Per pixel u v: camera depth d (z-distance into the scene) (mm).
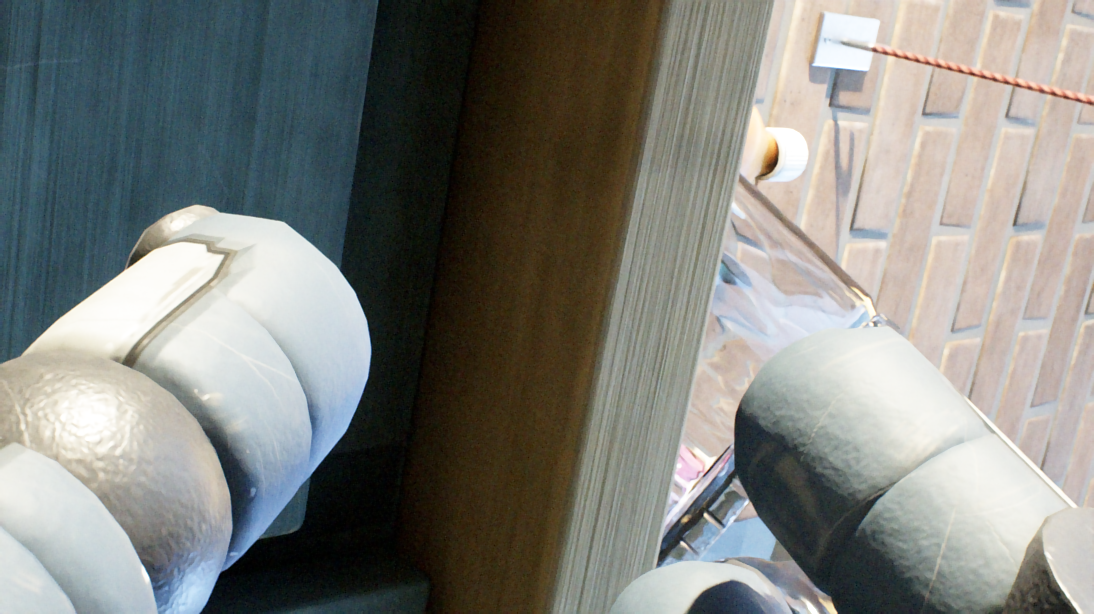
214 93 199
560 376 241
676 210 238
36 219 187
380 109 242
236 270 89
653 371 247
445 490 265
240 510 82
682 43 227
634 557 260
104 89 188
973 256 1470
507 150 248
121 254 197
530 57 242
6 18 177
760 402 94
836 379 91
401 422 267
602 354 237
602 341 236
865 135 1275
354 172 242
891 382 90
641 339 242
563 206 238
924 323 1443
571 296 238
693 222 242
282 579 249
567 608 251
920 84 1306
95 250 194
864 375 91
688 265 245
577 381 238
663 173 233
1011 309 1559
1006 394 1615
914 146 1337
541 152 242
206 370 80
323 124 213
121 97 190
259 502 82
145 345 80
